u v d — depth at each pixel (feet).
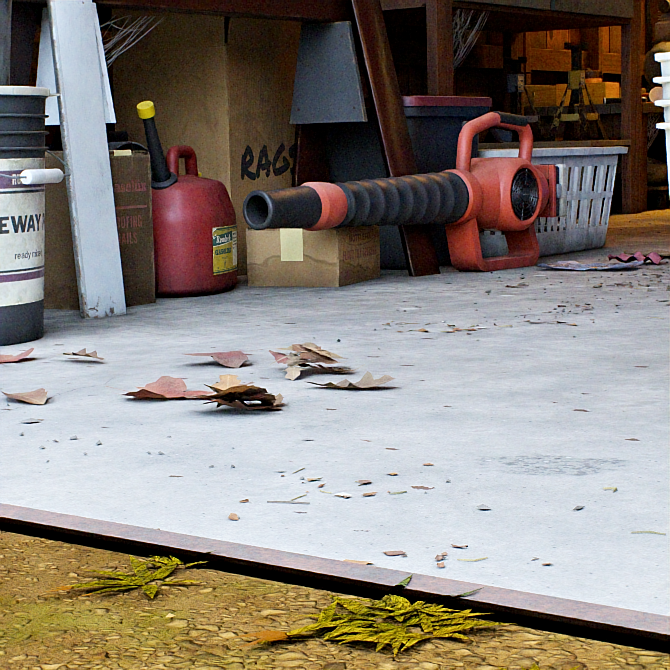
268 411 5.705
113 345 7.769
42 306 8.150
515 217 11.676
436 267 11.619
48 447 5.105
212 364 6.994
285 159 12.445
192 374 6.695
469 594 3.288
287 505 4.194
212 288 10.297
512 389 6.081
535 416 5.469
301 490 4.374
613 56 24.065
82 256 9.064
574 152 13.162
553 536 3.797
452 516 4.026
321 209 10.169
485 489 4.331
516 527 3.894
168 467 4.736
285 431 5.293
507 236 12.255
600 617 3.108
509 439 5.055
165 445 5.091
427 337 7.793
